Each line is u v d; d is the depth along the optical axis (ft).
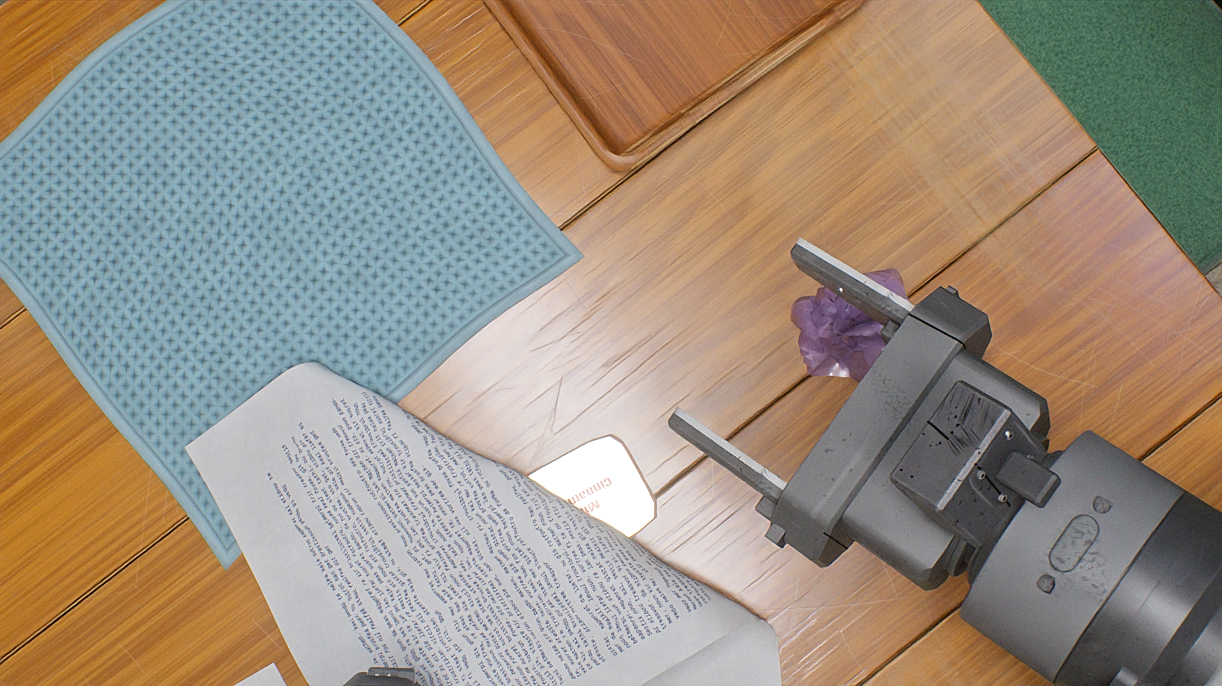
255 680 2.895
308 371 2.856
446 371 2.948
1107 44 3.877
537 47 2.958
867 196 2.972
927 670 2.892
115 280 2.966
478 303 2.954
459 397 2.944
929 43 2.997
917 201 2.970
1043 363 2.941
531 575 2.730
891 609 2.903
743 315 2.953
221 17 3.008
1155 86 3.871
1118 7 3.879
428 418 2.941
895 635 2.899
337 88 2.996
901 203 2.970
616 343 2.950
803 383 2.942
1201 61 3.877
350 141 2.986
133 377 2.948
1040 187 2.970
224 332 2.956
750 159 2.980
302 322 2.956
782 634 2.900
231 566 2.919
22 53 3.010
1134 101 3.867
